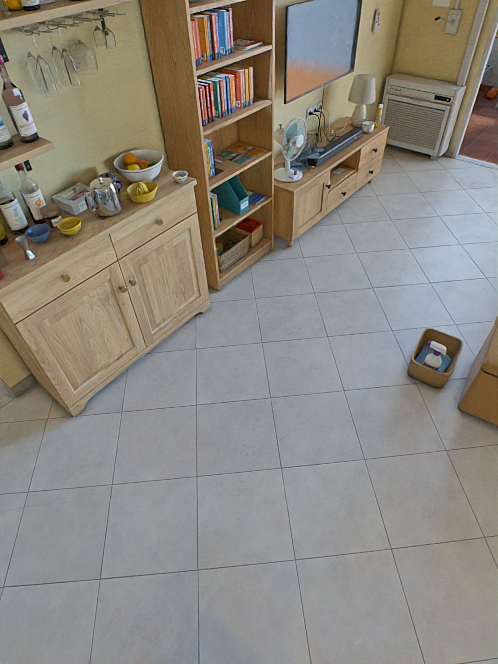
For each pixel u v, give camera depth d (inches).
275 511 71.61
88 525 71.32
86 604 63.01
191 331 102.36
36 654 58.75
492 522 68.41
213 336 100.86
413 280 111.67
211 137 99.71
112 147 81.68
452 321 100.59
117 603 62.97
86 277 72.98
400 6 140.39
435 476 74.41
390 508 70.97
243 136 105.28
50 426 85.42
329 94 131.65
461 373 89.81
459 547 66.08
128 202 76.89
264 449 79.77
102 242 72.24
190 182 81.21
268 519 70.74
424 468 75.56
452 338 90.44
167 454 79.97
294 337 99.40
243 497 73.56
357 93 126.80
